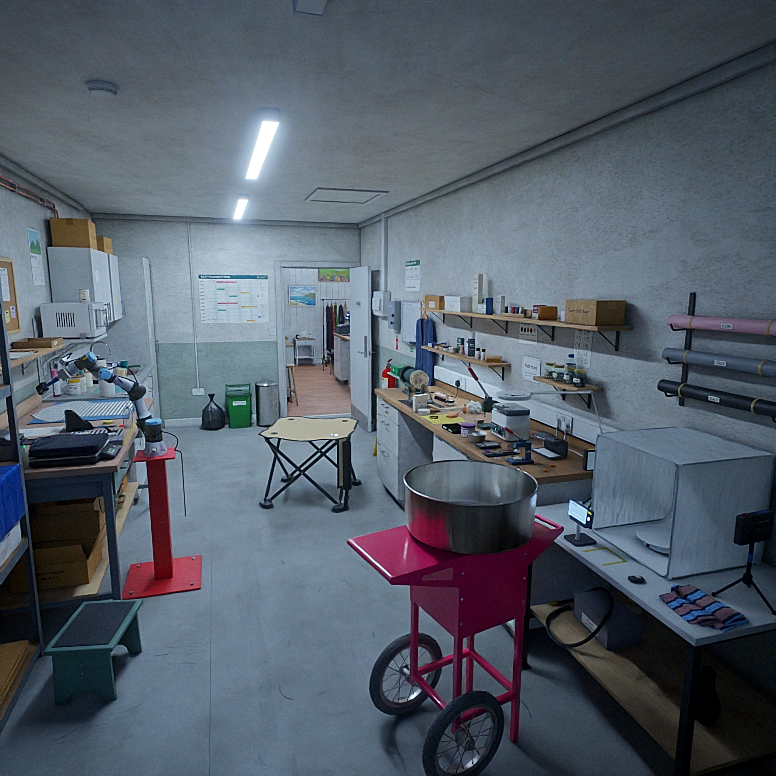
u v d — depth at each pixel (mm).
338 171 4039
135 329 6231
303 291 12651
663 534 2199
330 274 12765
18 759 2140
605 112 2667
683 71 2166
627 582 1923
